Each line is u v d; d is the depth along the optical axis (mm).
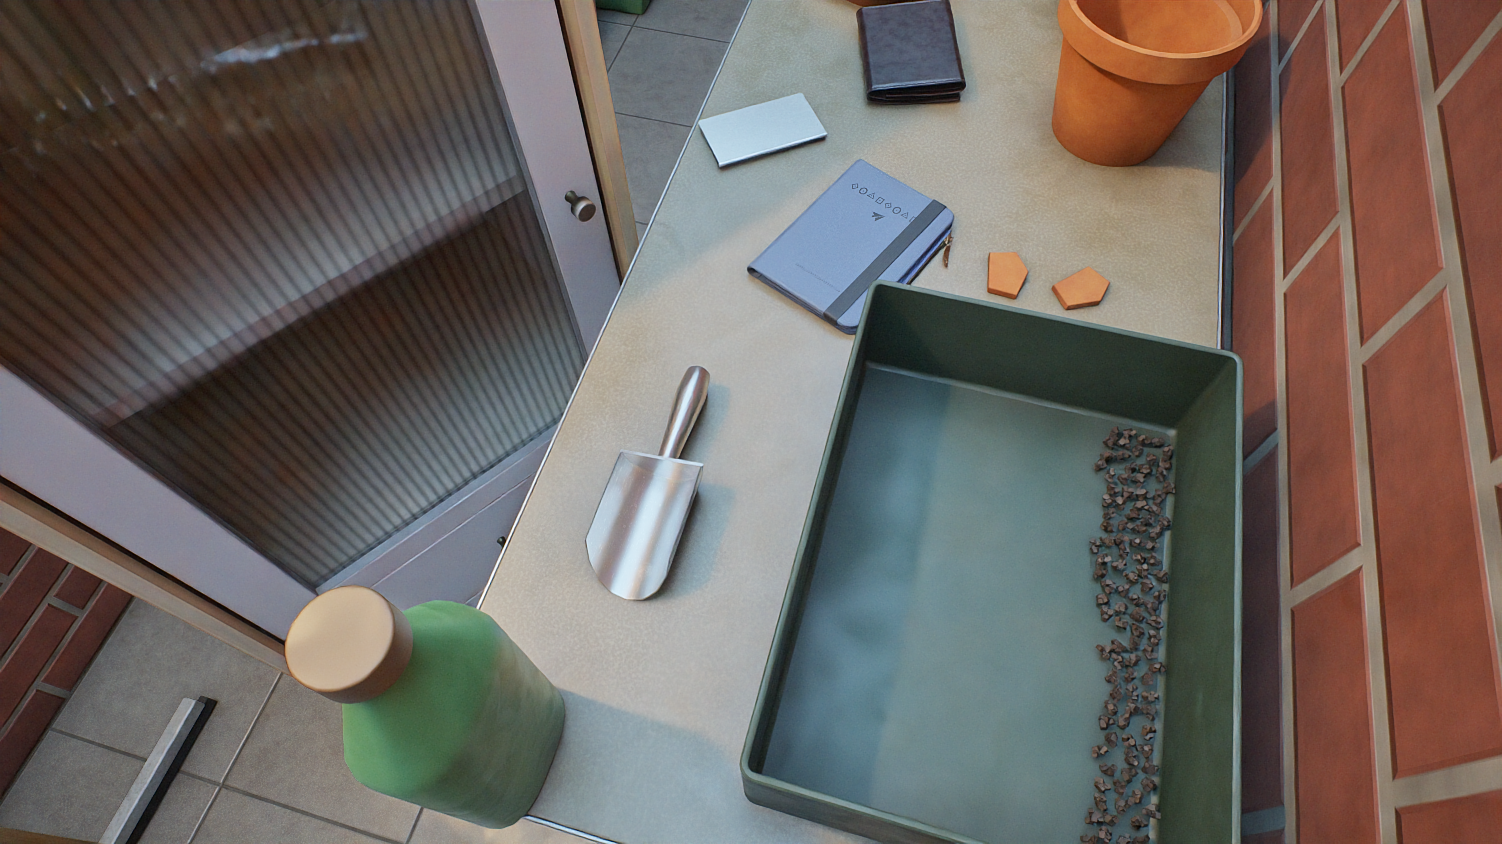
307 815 1258
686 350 620
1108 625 513
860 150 716
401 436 982
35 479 564
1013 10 803
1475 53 415
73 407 569
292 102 759
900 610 520
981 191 692
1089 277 639
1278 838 425
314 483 954
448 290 1084
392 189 705
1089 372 551
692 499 534
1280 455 518
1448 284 394
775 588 532
